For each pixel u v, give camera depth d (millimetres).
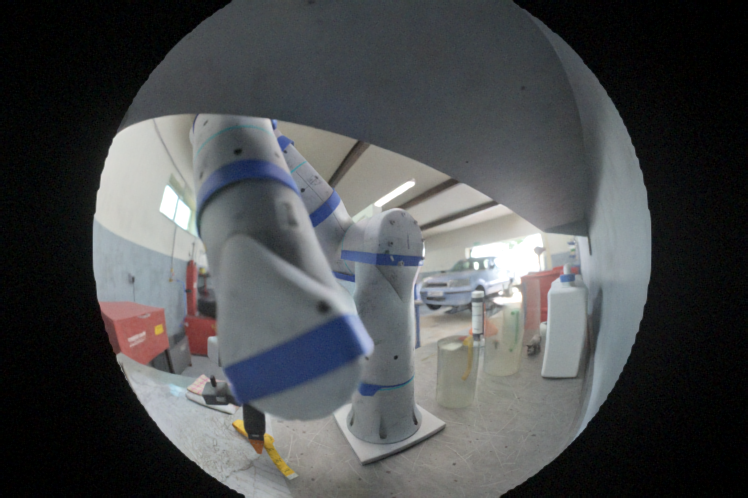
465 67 89
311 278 123
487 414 256
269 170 129
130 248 789
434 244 10104
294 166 283
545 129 127
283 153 271
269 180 129
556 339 297
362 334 107
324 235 335
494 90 103
